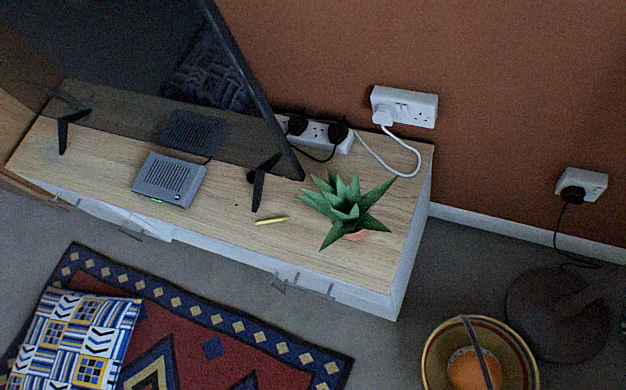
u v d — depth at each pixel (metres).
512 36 0.709
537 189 1.117
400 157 1.073
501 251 1.405
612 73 0.704
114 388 1.456
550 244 1.361
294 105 1.177
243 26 0.943
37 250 1.834
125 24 0.673
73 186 1.275
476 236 1.444
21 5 0.740
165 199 1.137
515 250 1.396
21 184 1.494
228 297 1.549
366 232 0.991
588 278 1.314
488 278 1.378
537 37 0.693
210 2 0.571
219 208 1.128
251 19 0.911
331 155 1.088
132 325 1.518
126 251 1.731
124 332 1.493
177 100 0.865
